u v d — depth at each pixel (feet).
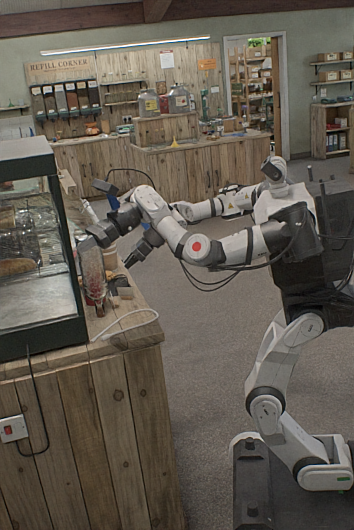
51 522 6.154
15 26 23.708
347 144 29.665
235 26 26.881
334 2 27.763
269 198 5.347
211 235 18.614
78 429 5.844
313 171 26.720
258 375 5.970
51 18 24.049
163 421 6.161
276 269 5.332
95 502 6.234
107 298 6.893
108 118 26.404
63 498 6.081
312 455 6.314
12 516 5.961
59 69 24.999
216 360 10.756
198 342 11.526
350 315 5.547
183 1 25.526
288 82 28.689
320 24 28.168
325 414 8.815
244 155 20.132
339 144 29.538
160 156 19.171
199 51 26.679
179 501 6.625
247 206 6.511
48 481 5.946
